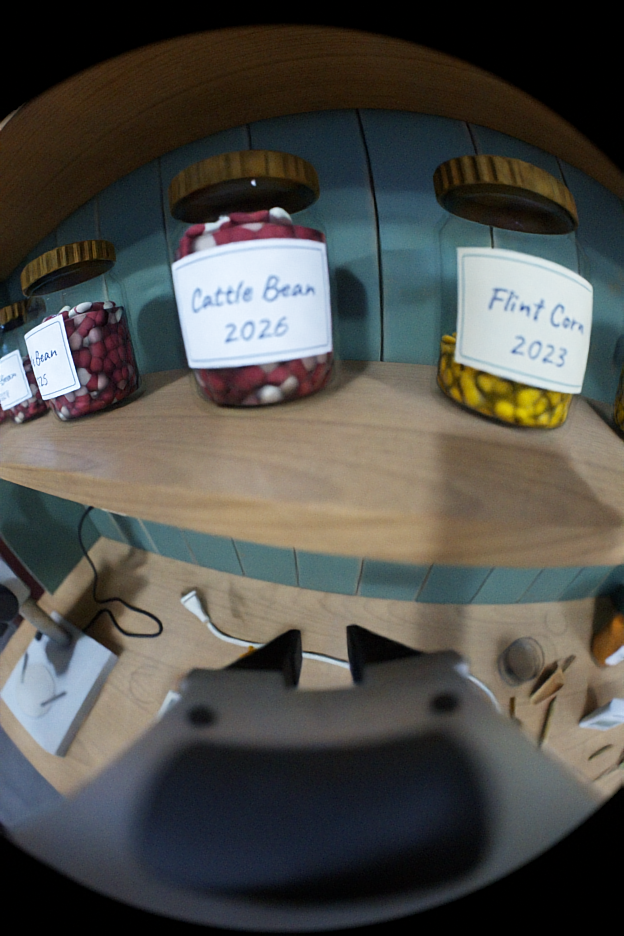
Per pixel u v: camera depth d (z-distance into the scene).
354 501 0.074
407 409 0.122
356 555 0.080
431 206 0.120
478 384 0.096
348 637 0.114
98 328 0.138
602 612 0.236
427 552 0.072
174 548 0.467
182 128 0.085
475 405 0.103
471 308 0.081
